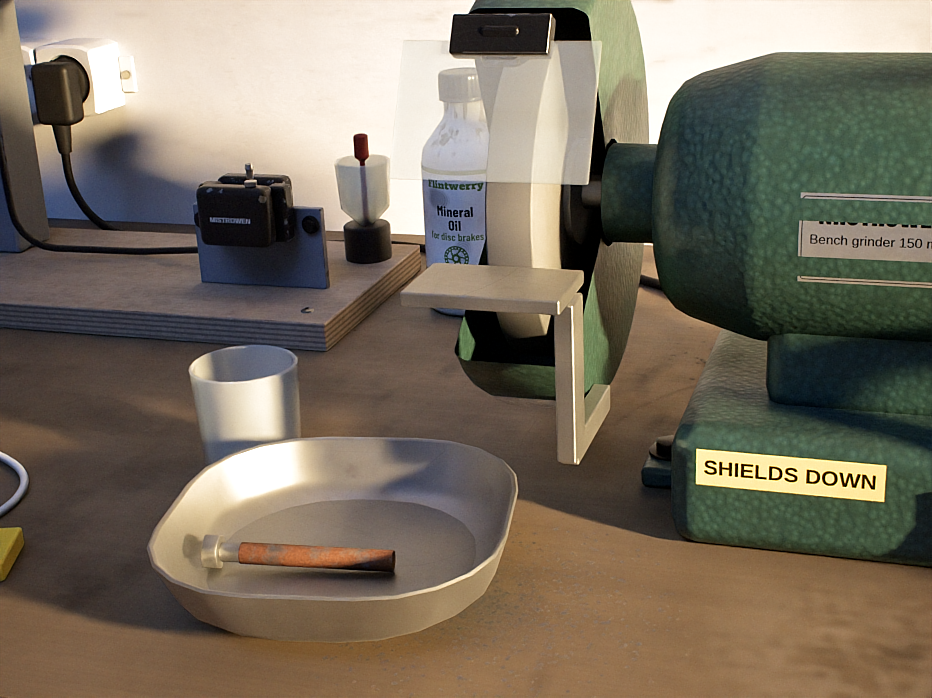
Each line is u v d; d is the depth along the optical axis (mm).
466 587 512
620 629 539
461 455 614
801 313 569
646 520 622
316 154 1087
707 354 811
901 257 538
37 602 578
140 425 749
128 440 730
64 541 627
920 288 543
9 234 1005
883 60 565
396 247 983
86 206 1096
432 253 884
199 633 550
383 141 1066
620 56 629
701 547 597
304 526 598
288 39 1061
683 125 572
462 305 539
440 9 1017
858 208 538
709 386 622
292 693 508
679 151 569
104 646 544
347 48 1049
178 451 715
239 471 616
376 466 625
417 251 982
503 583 576
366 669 521
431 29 1024
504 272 563
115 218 1163
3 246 1010
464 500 607
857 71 559
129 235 1044
